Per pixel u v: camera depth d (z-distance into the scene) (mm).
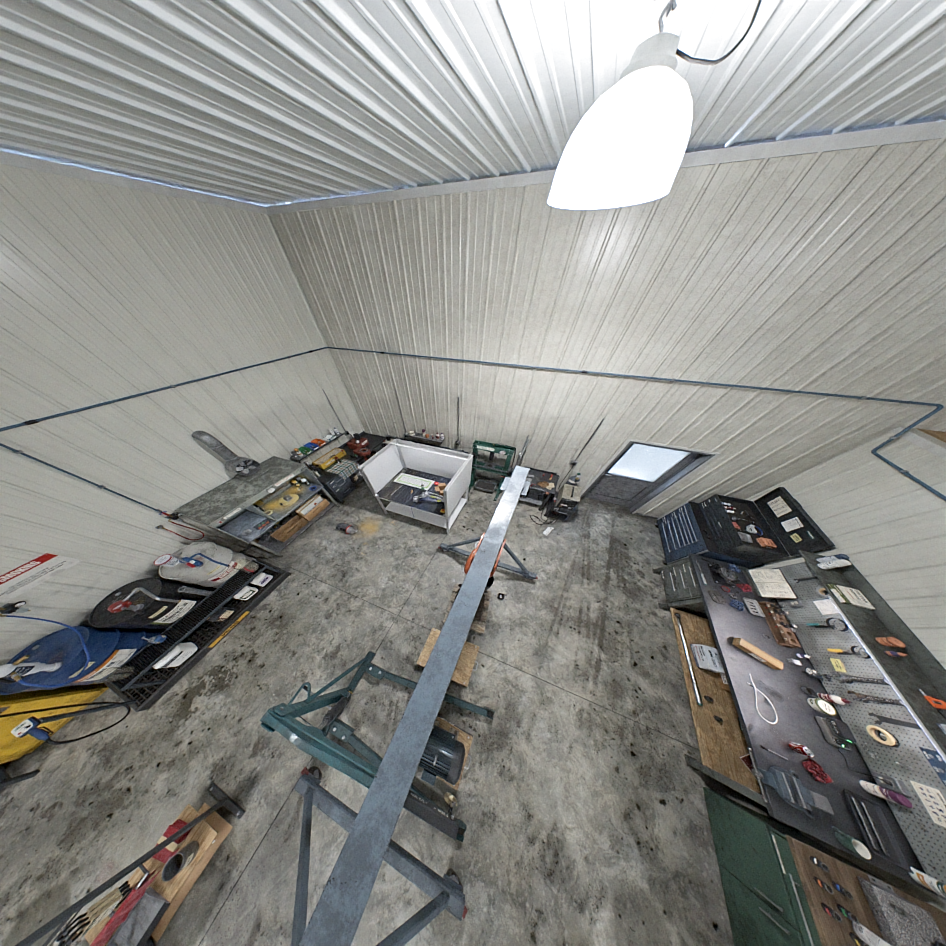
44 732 1826
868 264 1681
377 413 4971
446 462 4001
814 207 1595
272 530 4062
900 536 2052
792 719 1950
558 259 2217
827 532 2517
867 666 1922
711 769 2066
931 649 1722
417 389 4071
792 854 1511
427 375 3769
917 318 1796
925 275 1649
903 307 1779
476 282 2579
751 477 3236
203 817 1897
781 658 2262
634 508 4558
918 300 1733
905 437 2235
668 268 2027
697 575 2896
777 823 1889
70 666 2192
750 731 1900
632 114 711
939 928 1323
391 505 4585
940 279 1641
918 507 2022
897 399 2169
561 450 4029
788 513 2874
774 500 3088
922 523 1971
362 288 3051
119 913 1407
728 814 1877
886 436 2369
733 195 1662
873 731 1764
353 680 2603
